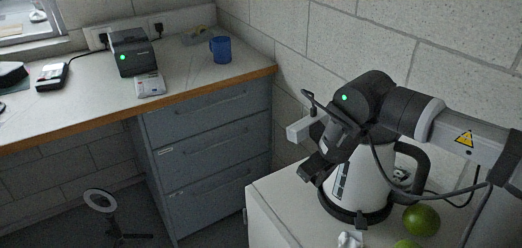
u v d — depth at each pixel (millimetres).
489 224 579
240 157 1537
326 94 1107
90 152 1750
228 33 1618
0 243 1679
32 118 1030
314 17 1034
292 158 1472
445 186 808
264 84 1393
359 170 663
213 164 1465
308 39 1097
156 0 1549
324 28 1010
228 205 1665
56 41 1428
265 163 1658
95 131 1707
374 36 852
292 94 1297
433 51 723
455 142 359
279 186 826
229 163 1517
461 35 660
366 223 682
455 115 375
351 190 693
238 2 1448
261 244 862
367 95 411
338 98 440
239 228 1726
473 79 667
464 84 686
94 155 1771
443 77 722
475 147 345
